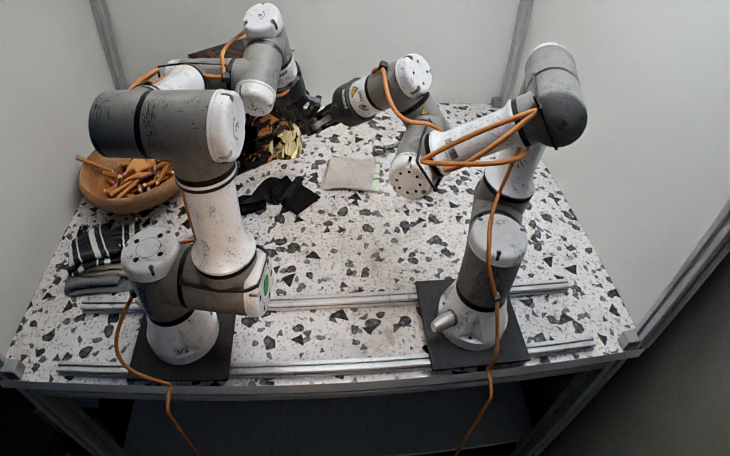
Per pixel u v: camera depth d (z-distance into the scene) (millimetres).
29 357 712
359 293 805
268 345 750
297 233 943
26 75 791
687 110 607
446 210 996
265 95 609
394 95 646
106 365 689
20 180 781
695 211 604
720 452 604
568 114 459
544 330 764
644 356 805
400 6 1140
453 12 1154
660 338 758
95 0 1037
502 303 668
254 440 1170
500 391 1268
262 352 740
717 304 619
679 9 599
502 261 589
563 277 852
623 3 735
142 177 938
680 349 702
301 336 764
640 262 747
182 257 594
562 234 941
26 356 713
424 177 578
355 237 935
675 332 717
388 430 1193
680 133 627
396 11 1149
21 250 780
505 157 644
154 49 1173
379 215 983
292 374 702
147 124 427
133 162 958
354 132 1224
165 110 425
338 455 1143
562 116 462
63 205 941
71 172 978
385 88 624
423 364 702
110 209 896
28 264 801
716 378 618
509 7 1144
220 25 1146
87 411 1226
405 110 656
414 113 654
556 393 1183
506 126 513
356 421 1214
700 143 585
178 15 1114
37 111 834
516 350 708
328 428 1199
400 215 984
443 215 984
